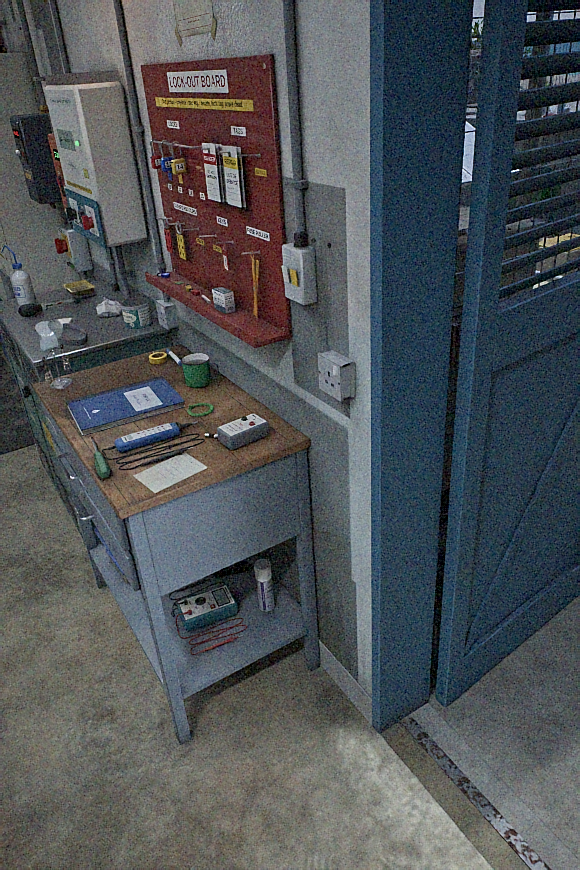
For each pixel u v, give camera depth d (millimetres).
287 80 1253
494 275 1315
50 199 2820
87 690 2089
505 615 2004
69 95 1998
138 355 2240
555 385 1673
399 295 1261
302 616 2007
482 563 1783
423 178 1180
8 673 2171
